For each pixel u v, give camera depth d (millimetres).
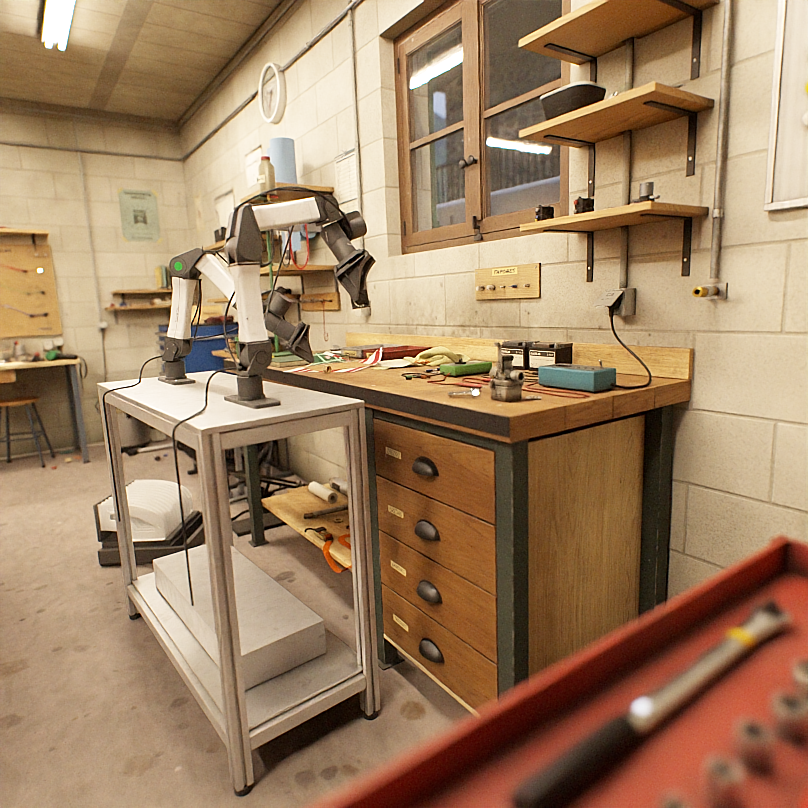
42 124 4363
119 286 4793
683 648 560
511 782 414
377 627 1758
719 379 1400
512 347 1788
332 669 1511
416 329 2420
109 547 2529
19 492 3626
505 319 1977
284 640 1494
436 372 1775
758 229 1285
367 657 1490
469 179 2134
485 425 1156
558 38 1432
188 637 1686
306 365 2159
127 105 4462
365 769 1369
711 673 503
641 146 1487
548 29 1394
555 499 1339
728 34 1261
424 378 1656
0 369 3868
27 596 2280
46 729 1545
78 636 1982
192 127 4604
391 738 1462
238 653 1257
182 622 1768
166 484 2817
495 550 1249
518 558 1215
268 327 1807
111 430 1960
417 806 395
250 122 3608
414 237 2463
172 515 2680
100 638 1965
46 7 2912
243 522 2912
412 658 1606
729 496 1417
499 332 2010
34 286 4439
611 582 1511
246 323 1375
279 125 3265
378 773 378
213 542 1192
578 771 397
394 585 1636
